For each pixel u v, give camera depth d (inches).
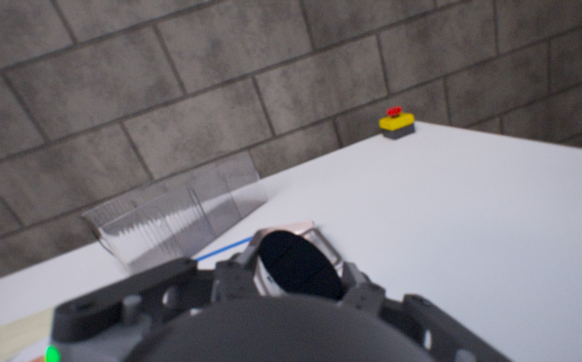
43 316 20.00
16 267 34.44
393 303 4.94
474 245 13.44
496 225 14.18
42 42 28.07
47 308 20.89
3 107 29.16
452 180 19.42
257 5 30.45
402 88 36.28
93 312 3.01
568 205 13.86
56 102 29.87
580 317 9.19
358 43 33.57
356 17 32.64
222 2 29.79
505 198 15.87
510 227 13.75
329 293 5.79
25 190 31.96
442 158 23.00
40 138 30.63
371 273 13.90
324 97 34.83
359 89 35.31
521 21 36.39
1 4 26.62
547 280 10.70
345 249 16.26
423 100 37.31
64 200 33.05
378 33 33.63
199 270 5.14
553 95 40.70
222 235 22.97
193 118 32.83
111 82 30.21
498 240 13.25
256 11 30.61
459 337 3.66
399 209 18.24
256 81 32.82
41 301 22.50
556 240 12.21
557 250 11.75
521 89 39.45
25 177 31.55
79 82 29.68
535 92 40.01
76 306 3.00
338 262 14.81
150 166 33.62
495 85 38.54
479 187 17.64
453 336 3.66
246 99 33.24
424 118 38.14
